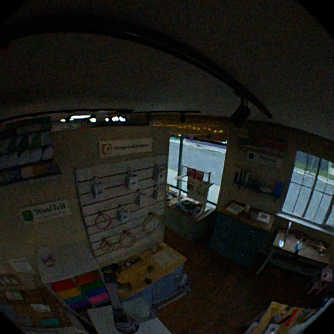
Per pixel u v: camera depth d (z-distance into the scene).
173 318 1.299
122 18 0.169
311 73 0.186
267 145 2.026
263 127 2.209
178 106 1.822
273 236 2.231
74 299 0.804
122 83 0.720
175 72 0.531
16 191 0.689
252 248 2.053
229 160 2.834
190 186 3.369
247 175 2.419
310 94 0.321
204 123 3.076
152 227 1.692
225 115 2.347
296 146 1.801
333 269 0.669
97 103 1.512
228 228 2.398
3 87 0.282
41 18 0.073
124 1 0.115
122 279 1.258
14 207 0.681
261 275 1.836
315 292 0.709
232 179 2.843
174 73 0.545
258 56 0.254
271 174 2.232
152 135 1.401
